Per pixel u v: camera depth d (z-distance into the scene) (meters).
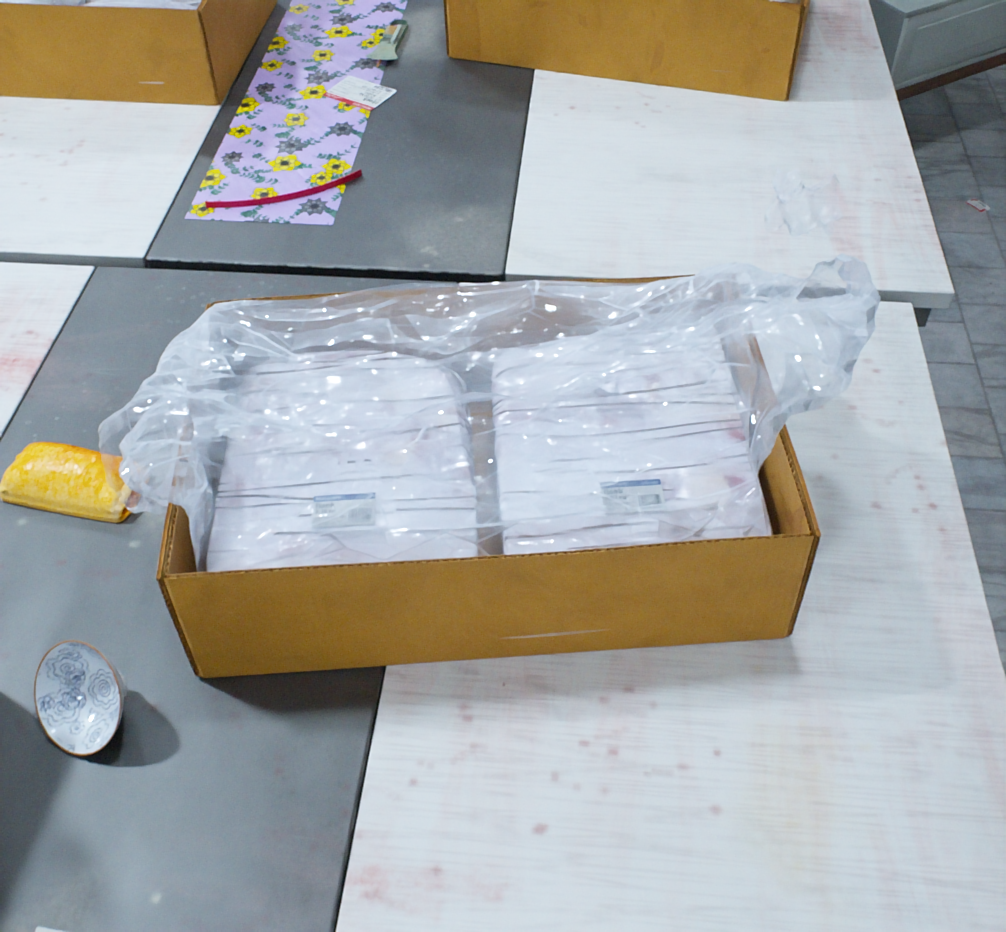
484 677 1.092
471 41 1.917
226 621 1.028
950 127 3.369
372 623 1.046
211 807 1.002
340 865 0.965
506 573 1.004
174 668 1.103
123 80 1.831
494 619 1.055
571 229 1.601
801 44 1.975
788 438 1.086
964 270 2.890
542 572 1.007
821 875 0.954
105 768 1.030
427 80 1.901
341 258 1.559
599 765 1.027
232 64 1.888
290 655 1.075
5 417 1.348
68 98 1.866
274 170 1.713
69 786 1.018
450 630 1.063
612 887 0.949
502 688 1.083
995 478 2.393
